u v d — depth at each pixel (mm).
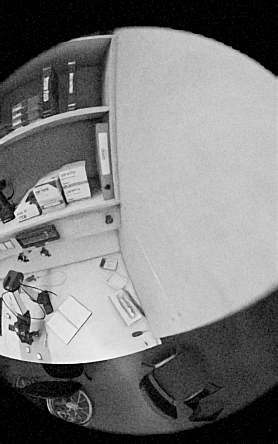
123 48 110
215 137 84
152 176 222
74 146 580
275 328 1027
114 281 941
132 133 251
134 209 388
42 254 706
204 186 118
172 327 306
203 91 67
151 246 320
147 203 278
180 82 80
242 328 1227
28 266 860
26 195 514
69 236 636
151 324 637
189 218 156
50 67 120
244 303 90
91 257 1068
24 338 414
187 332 1329
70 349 549
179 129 120
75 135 540
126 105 232
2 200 406
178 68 67
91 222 634
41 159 540
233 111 56
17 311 453
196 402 535
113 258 1091
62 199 500
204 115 82
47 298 760
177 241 197
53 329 617
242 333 1171
